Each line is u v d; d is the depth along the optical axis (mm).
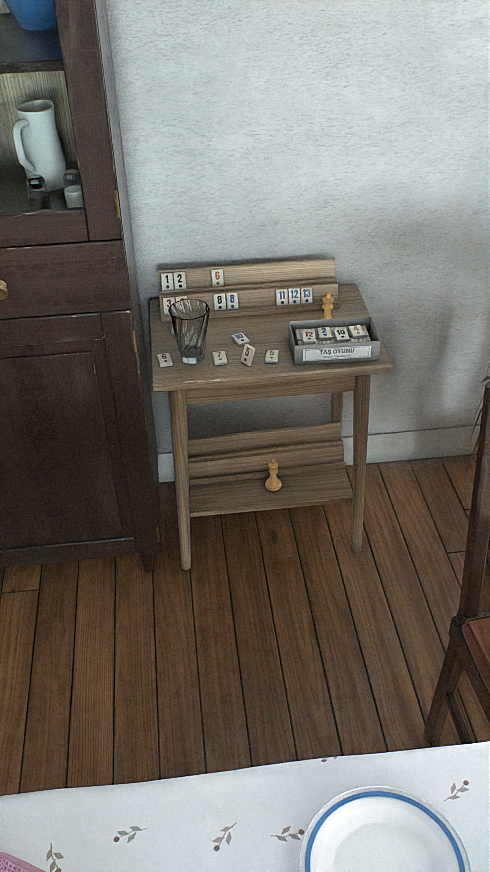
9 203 1667
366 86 1821
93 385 1750
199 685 1933
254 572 2193
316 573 2186
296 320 1984
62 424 1804
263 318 1994
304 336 1854
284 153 1894
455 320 2235
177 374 1820
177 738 1826
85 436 1832
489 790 945
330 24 1732
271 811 930
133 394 1774
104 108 1398
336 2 1707
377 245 2067
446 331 2254
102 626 2065
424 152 1930
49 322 1642
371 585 2151
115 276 1596
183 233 1988
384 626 2050
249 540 2282
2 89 1728
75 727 1851
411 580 2162
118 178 1552
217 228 1990
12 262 1553
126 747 1811
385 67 1800
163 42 1717
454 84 1840
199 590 2149
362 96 1833
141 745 1814
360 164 1931
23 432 1806
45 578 2190
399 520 2331
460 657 1507
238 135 1856
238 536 2295
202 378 1807
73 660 1993
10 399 1748
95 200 1497
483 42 1790
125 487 1946
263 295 2004
